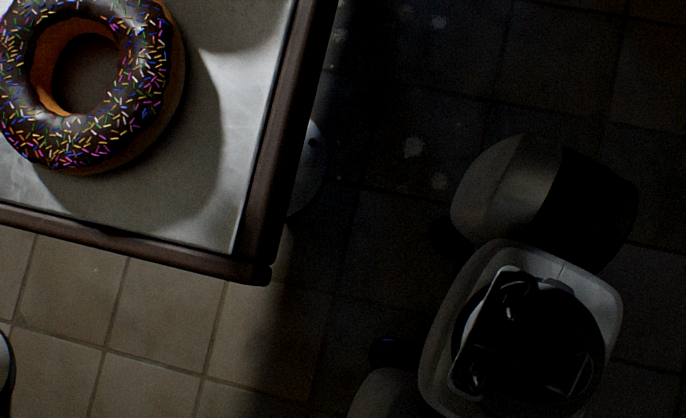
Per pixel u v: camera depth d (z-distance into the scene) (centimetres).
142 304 130.1
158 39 32.9
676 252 118.4
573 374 37.9
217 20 36.0
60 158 32.9
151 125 33.2
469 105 127.0
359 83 130.5
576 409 41.2
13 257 135.2
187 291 129.2
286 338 125.4
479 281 47.3
